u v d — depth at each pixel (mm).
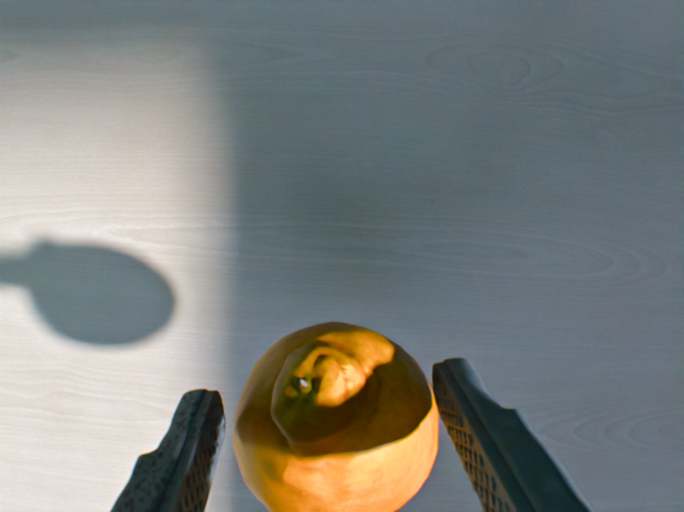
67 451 331
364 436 138
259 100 295
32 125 301
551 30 285
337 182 301
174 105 297
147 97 297
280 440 139
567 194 298
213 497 332
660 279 303
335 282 309
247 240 307
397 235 304
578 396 315
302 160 299
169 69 294
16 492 338
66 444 330
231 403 322
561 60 287
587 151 294
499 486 99
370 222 303
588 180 296
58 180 305
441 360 314
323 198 302
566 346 311
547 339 310
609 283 304
